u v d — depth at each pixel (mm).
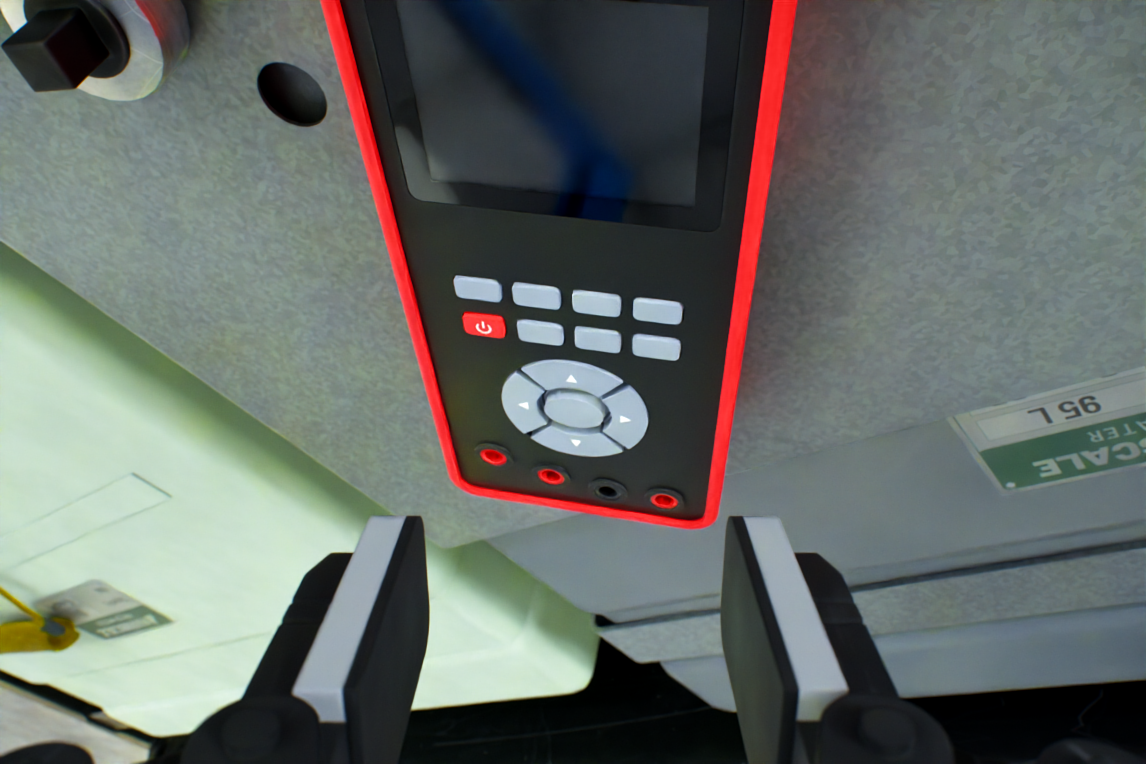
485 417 256
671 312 206
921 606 391
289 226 276
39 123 264
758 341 273
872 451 314
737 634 116
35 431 433
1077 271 230
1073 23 183
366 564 109
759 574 107
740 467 326
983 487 317
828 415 293
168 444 416
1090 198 213
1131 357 248
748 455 319
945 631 410
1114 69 189
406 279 215
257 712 82
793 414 297
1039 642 393
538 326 220
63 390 397
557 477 275
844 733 82
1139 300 233
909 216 227
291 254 286
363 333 310
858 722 83
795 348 272
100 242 301
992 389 269
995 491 317
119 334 391
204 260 297
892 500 334
